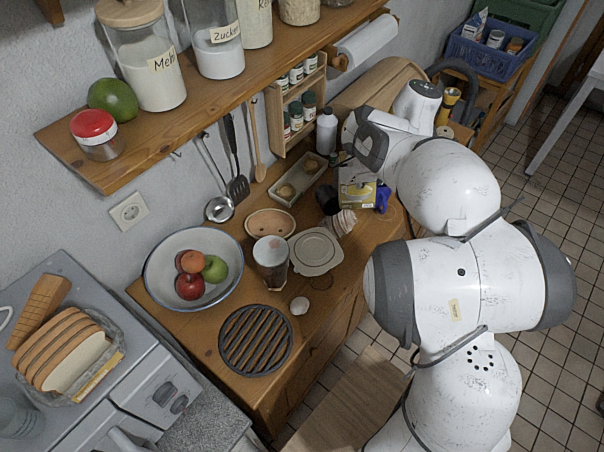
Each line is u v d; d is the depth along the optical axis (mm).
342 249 1089
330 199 1100
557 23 2175
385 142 550
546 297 371
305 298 962
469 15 2208
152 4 556
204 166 1026
